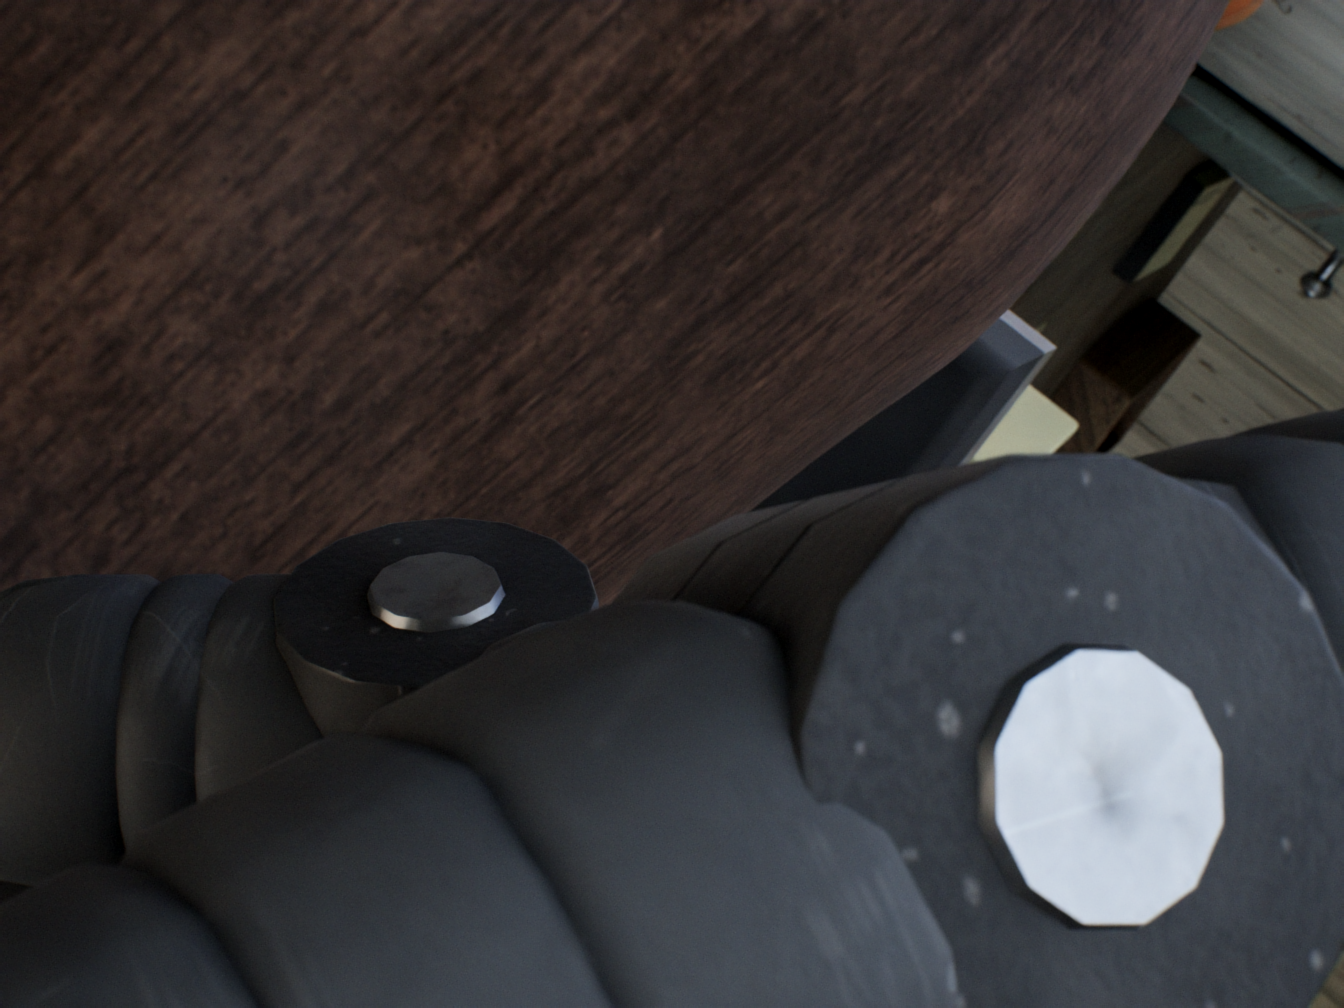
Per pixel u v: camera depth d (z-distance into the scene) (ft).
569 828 0.167
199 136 0.487
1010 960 0.179
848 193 0.561
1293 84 3.598
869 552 0.179
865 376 0.626
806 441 0.635
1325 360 7.993
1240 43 3.618
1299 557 0.202
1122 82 0.624
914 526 0.180
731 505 0.636
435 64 0.498
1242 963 0.188
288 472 0.510
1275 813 0.191
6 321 0.481
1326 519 0.204
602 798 0.169
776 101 0.535
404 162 0.500
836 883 0.172
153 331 0.489
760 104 0.533
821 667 0.175
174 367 0.492
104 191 0.484
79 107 0.484
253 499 0.508
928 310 0.620
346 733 0.186
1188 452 0.216
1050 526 0.185
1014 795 0.179
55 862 0.319
